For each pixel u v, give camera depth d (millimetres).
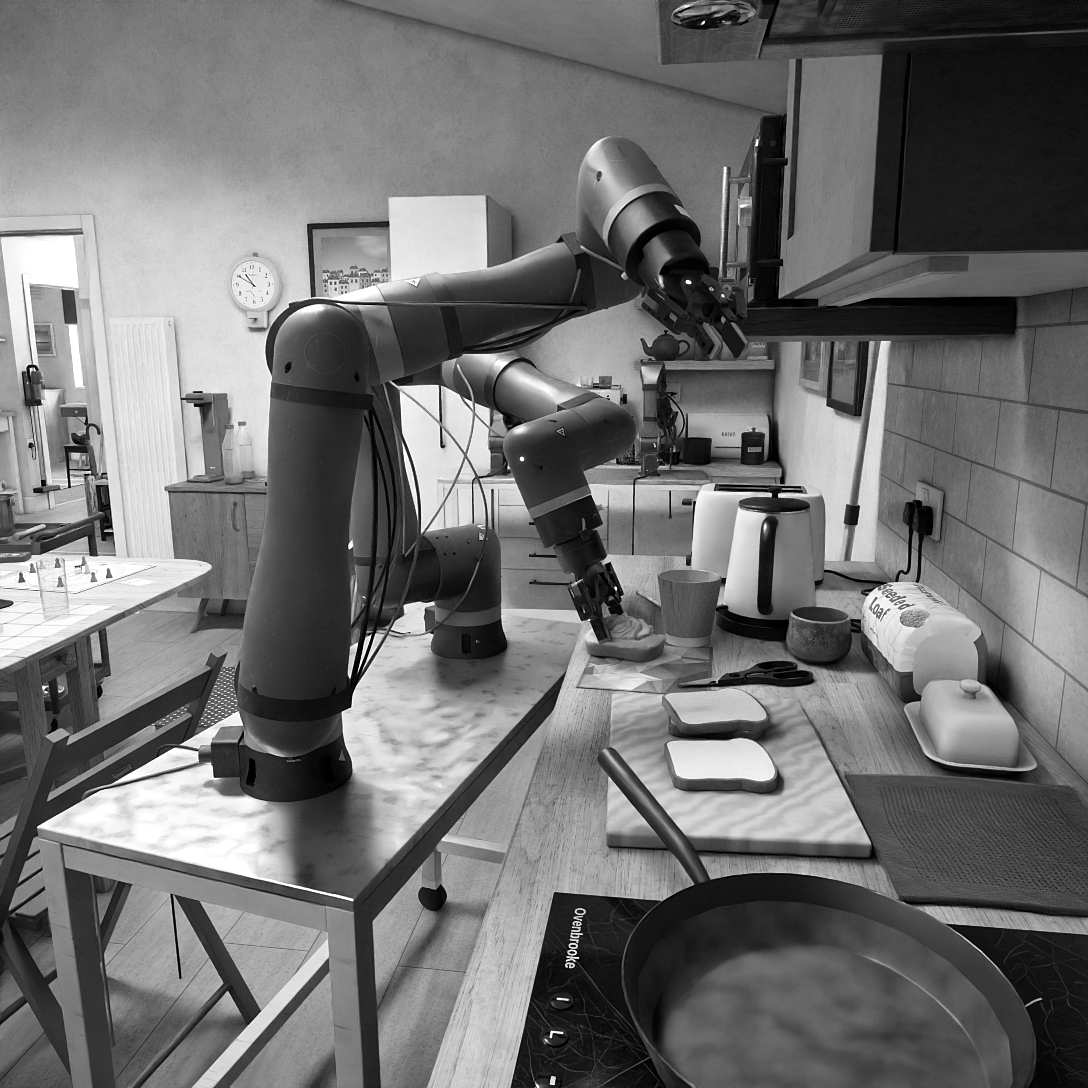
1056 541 1074
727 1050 595
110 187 4476
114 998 1944
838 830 855
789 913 712
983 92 630
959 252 658
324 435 965
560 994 654
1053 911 752
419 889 2339
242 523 4283
